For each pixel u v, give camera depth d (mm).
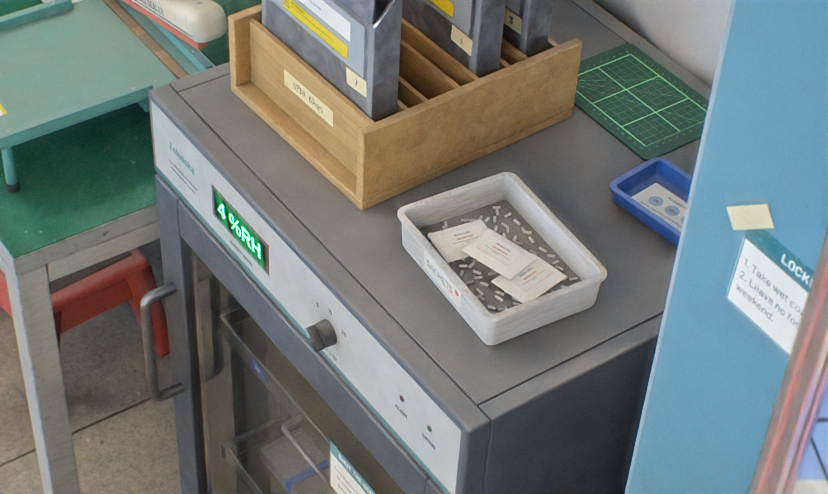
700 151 1191
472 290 1524
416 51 1673
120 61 2038
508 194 1619
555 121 1743
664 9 1868
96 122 2067
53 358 2009
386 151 1592
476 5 1599
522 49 1681
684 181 1658
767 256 1142
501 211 1611
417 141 1613
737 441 1258
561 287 1531
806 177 1078
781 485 1002
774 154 1096
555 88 1707
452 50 1667
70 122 1938
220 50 2198
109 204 1949
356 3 1525
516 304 1510
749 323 1189
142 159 2016
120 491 2632
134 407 2770
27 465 2664
